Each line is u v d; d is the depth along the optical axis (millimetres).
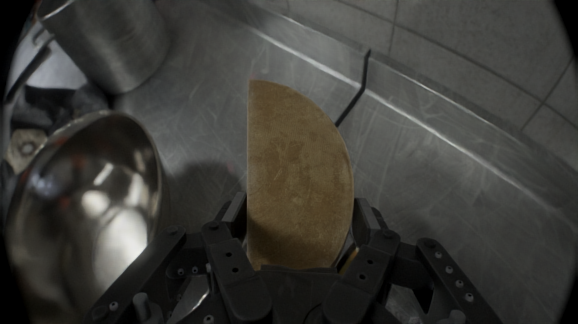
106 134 367
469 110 314
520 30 230
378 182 357
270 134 170
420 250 112
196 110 460
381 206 343
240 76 478
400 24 330
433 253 109
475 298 85
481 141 328
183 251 117
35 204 341
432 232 319
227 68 492
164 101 482
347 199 157
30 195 334
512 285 278
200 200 386
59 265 347
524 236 297
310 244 145
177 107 470
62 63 614
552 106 251
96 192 397
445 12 278
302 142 169
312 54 454
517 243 296
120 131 361
